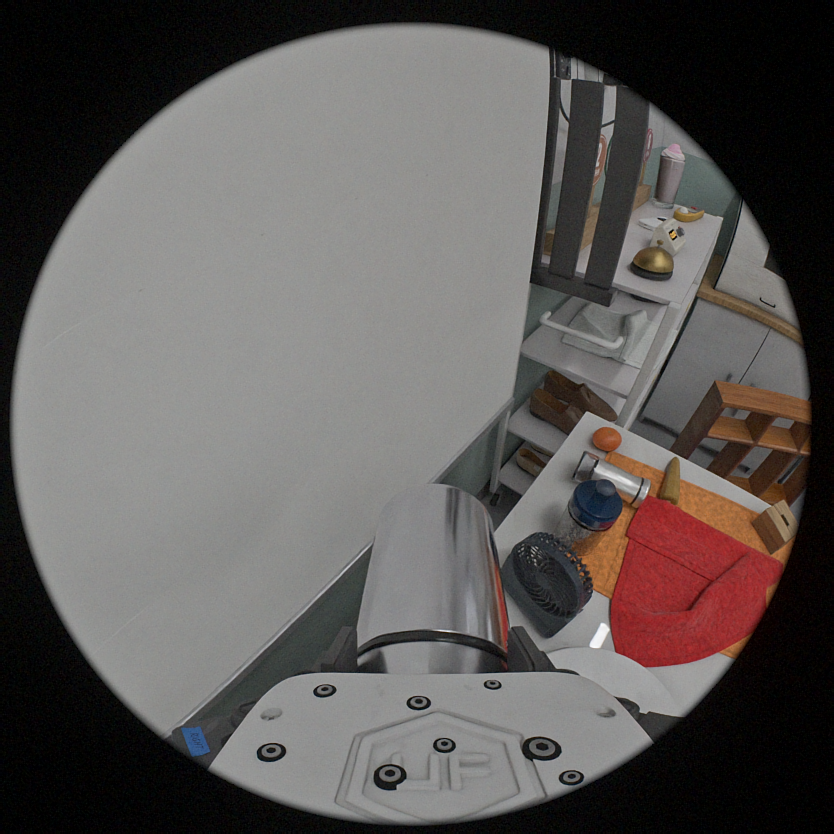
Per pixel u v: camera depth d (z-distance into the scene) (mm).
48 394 194
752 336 1079
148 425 260
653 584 486
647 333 896
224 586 409
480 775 56
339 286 339
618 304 1014
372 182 309
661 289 603
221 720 97
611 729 66
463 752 64
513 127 410
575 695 81
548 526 579
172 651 386
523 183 486
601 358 847
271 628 534
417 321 455
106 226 181
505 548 561
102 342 210
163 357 247
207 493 333
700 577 481
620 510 455
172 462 290
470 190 411
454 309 506
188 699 450
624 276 644
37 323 172
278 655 772
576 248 587
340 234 312
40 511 214
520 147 441
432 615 162
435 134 331
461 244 448
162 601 344
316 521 493
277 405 350
